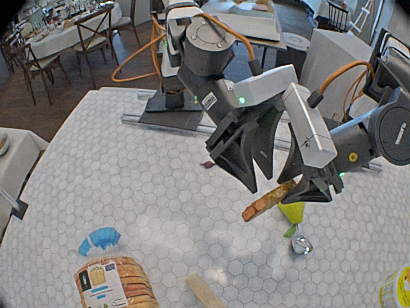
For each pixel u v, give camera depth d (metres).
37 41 1.632
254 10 1.847
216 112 0.295
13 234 0.484
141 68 2.458
